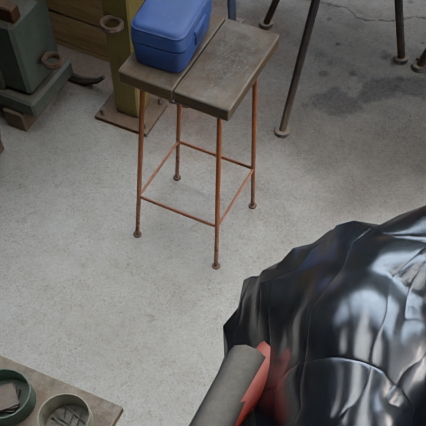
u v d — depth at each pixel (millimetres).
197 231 1628
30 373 916
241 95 1142
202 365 1410
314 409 263
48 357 1416
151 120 1831
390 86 1926
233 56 1185
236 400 340
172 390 1374
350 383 256
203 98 1126
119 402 1356
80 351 1426
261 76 1955
